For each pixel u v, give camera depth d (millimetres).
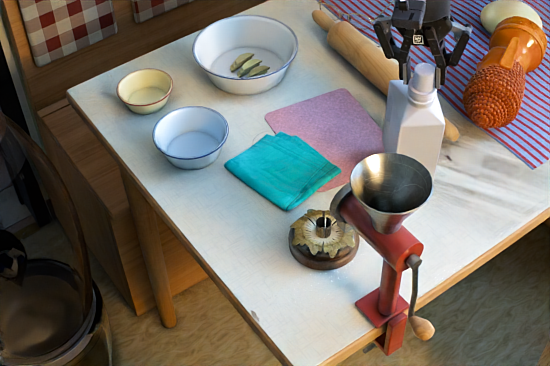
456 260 1161
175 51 1522
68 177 1940
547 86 1420
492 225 1203
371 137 1338
